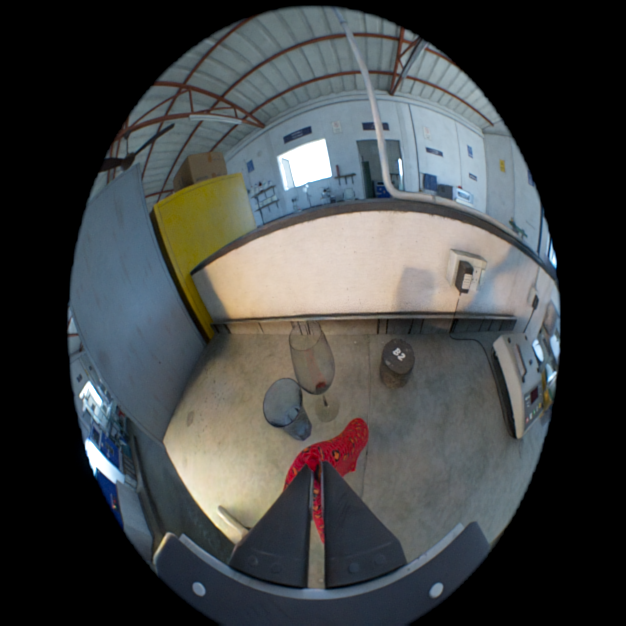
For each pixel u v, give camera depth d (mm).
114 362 169
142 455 869
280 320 575
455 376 298
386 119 1424
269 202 3007
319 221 367
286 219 383
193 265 652
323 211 348
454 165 1274
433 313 413
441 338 393
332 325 520
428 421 269
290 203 3086
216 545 448
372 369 418
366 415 341
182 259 570
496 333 275
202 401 483
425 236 297
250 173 2711
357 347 482
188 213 549
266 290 550
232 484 276
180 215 498
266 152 2371
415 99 782
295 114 1718
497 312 268
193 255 642
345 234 370
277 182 2808
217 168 707
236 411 432
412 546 100
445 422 244
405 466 231
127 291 250
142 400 309
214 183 682
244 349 621
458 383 281
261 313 631
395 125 1435
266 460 320
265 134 2078
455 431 215
